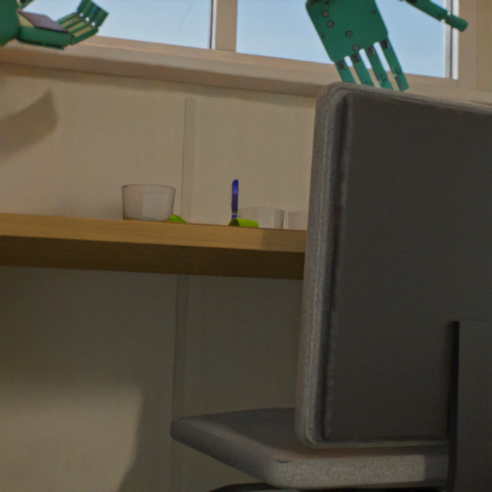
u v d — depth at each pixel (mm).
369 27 985
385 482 1001
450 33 1916
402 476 1007
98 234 1028
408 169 950
